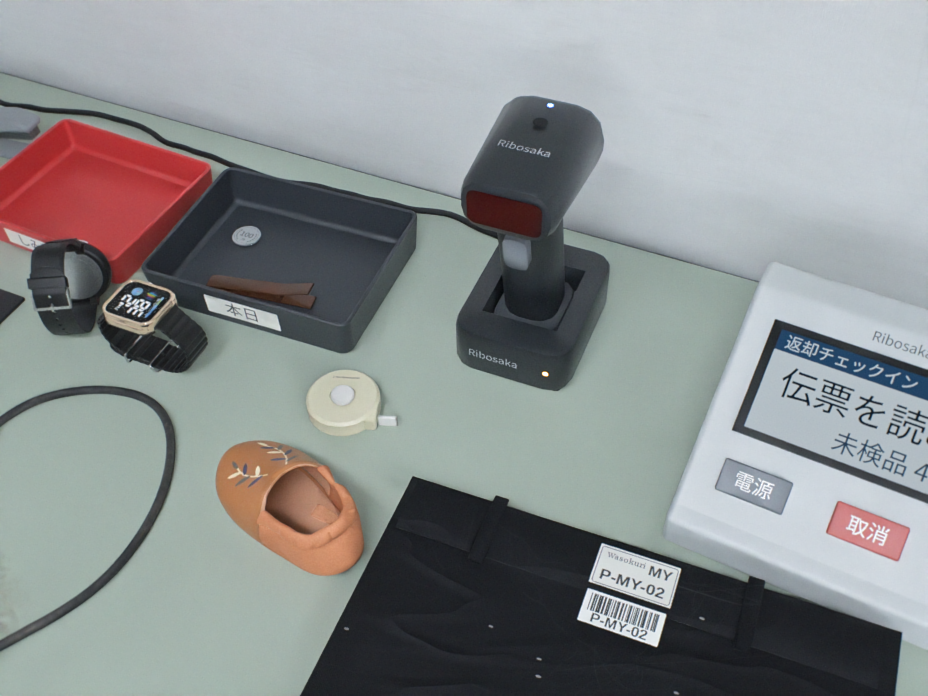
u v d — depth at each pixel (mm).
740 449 615
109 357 755
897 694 568
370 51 812
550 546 602
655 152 762
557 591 584
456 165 858
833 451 599
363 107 858
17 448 700
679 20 680
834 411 603
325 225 843
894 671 551
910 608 571
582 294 727
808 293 626
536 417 706
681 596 578
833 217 735
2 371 748
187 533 651
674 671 551
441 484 671
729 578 587
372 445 694
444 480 673
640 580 585
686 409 707
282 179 833
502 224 606
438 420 707
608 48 718
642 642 562
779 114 697
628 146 769
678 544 630
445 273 805
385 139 873
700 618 569
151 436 704
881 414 595
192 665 591
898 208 708
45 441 704
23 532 655
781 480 602
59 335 771
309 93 873
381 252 819
